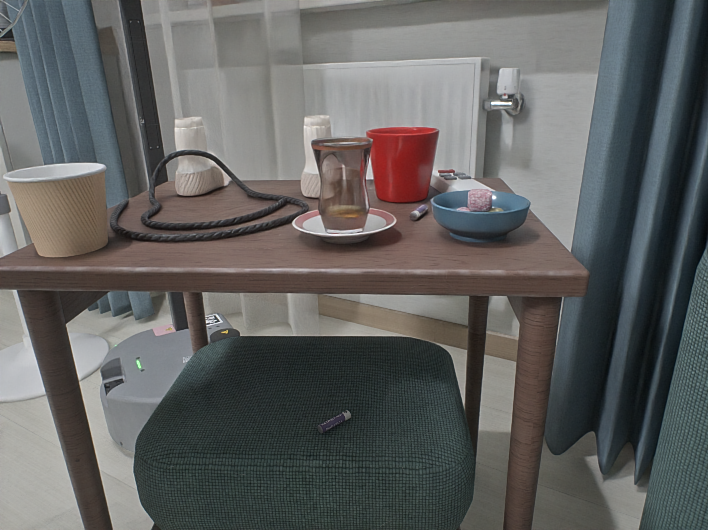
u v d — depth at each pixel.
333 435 0.583
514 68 1.096
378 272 0.447
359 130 1.306
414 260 0.466
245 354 0.763
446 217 0.503
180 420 0.617
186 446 0.576
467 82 1.135
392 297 1.537
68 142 1.507
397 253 0.486
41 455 1.085
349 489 0.552
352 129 1.318
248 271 0.458
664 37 0.808
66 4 1.324
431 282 0.445
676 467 0.490
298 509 0.564
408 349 0.761
